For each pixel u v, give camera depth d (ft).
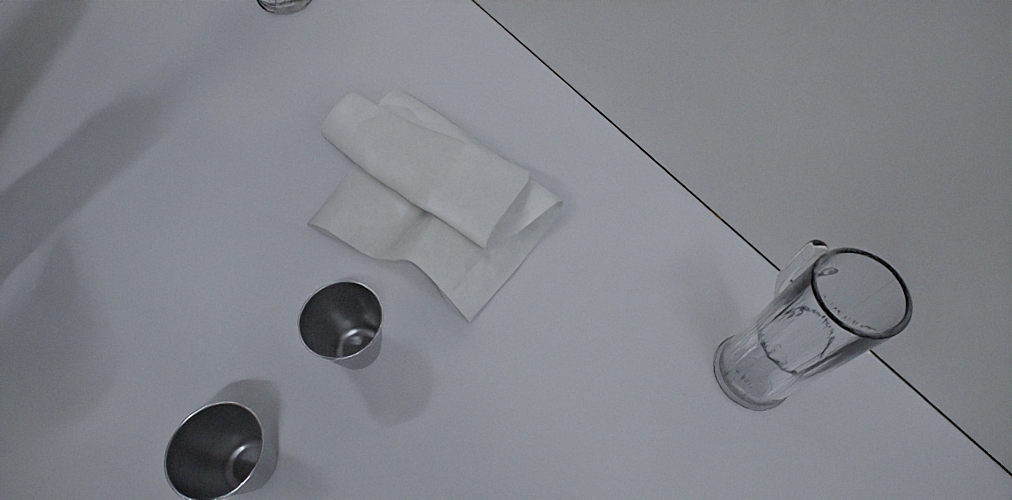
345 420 1.064
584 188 1.352
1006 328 0.923
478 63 1.536
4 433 1.023
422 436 1.057
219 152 1.349
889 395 1.141
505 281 1.222
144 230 1.238
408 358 1.128
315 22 1.582
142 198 1.277
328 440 1.045
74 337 1.115
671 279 1.244
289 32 1.557
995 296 0.908
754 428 1.095
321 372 1.106
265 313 1.159
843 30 0.864
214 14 1.577
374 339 0.976
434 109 1.448
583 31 1.346
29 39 1.496
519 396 1.102
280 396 1.080
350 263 1.224
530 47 1.561
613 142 1.425
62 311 1.140
